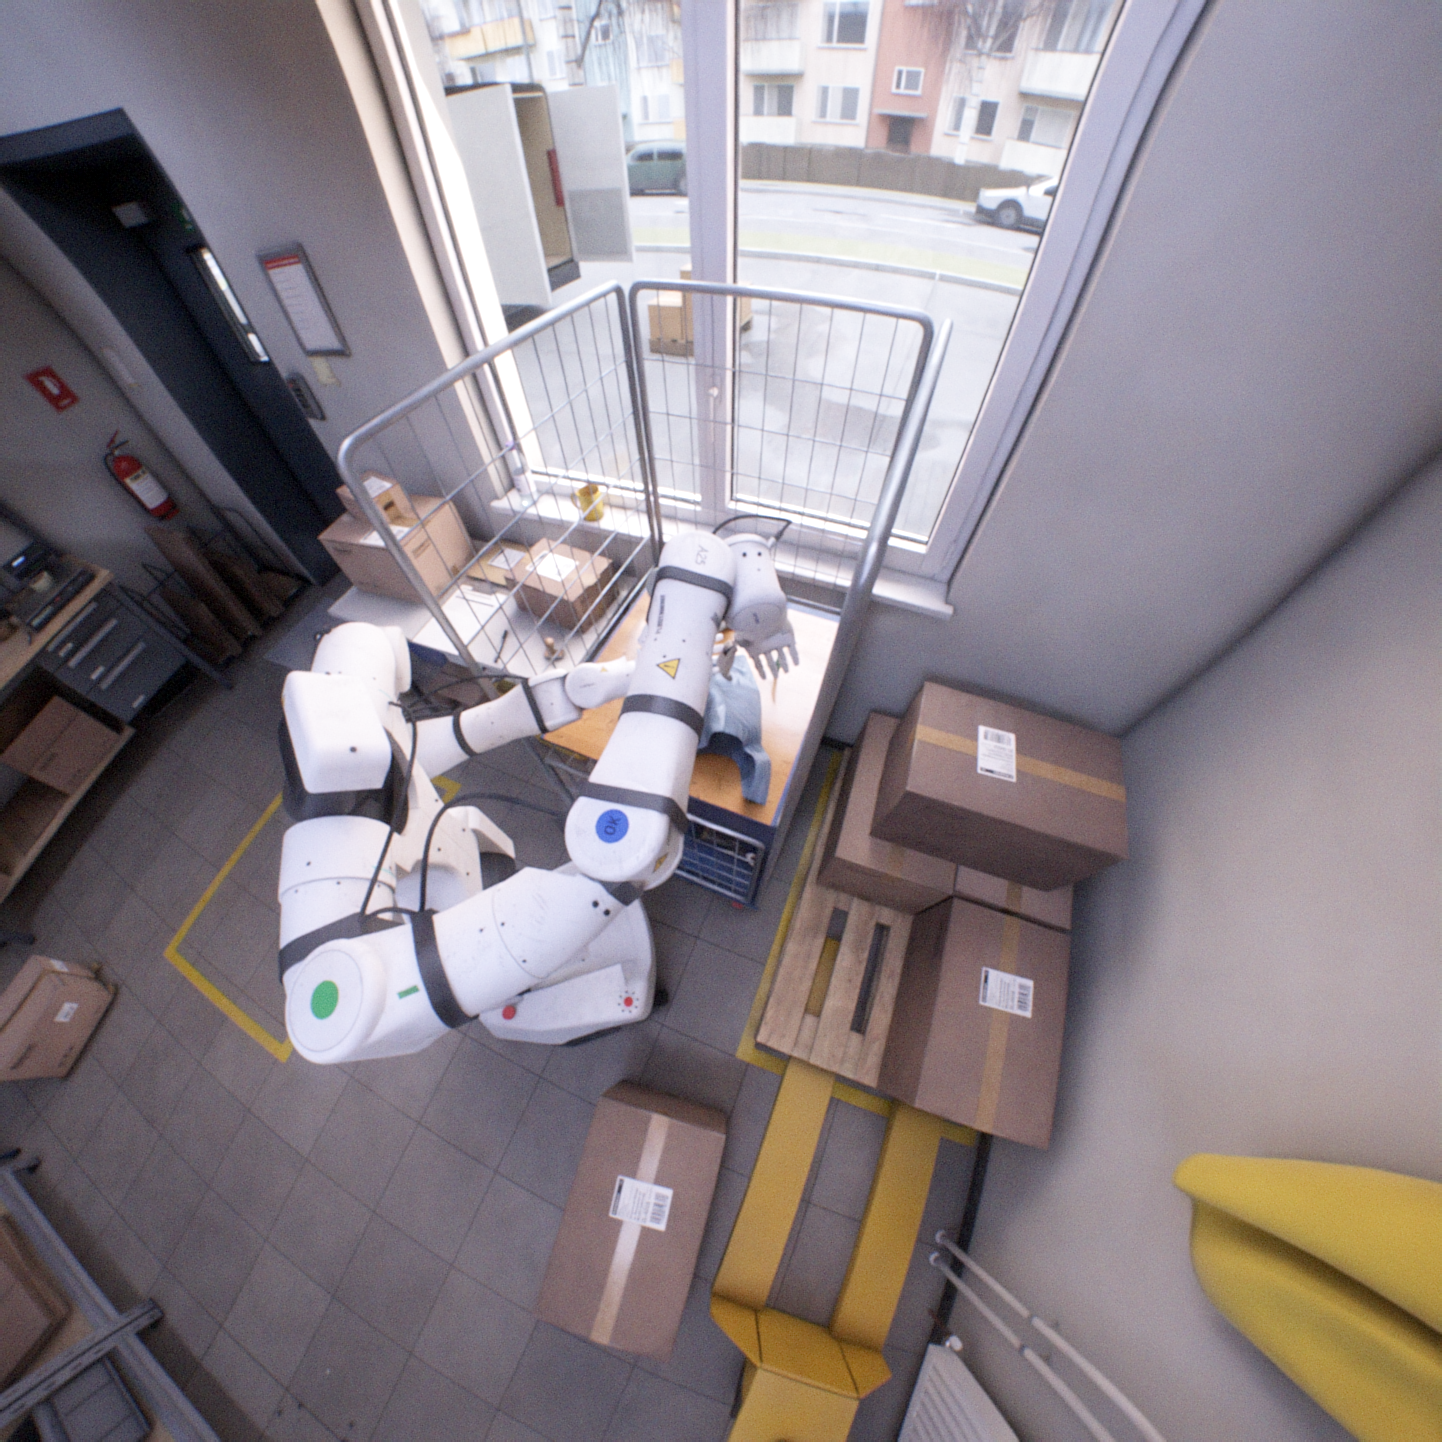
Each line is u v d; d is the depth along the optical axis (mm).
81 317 1486
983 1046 1148
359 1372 1031
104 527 2011
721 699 1107
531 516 1632
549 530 1708
